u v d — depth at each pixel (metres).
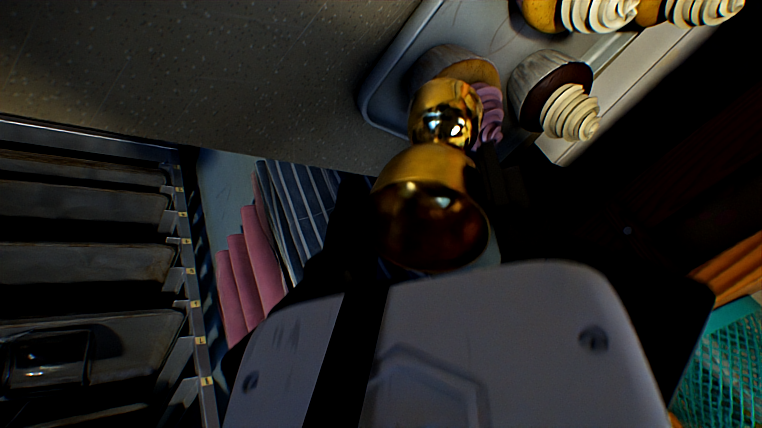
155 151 1.141
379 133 0.331
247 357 0.109
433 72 0.262
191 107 0.248
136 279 1.032
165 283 0.950
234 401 0.101
